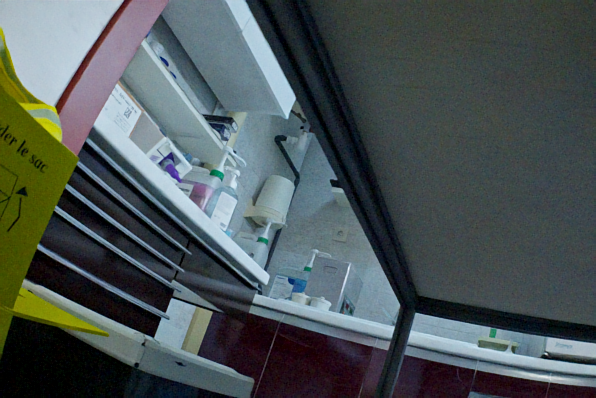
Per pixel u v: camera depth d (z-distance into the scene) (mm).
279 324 1928
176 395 541
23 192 337
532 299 957
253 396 1815
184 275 1163
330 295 2075
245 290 1470
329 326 1883
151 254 1035
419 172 641
